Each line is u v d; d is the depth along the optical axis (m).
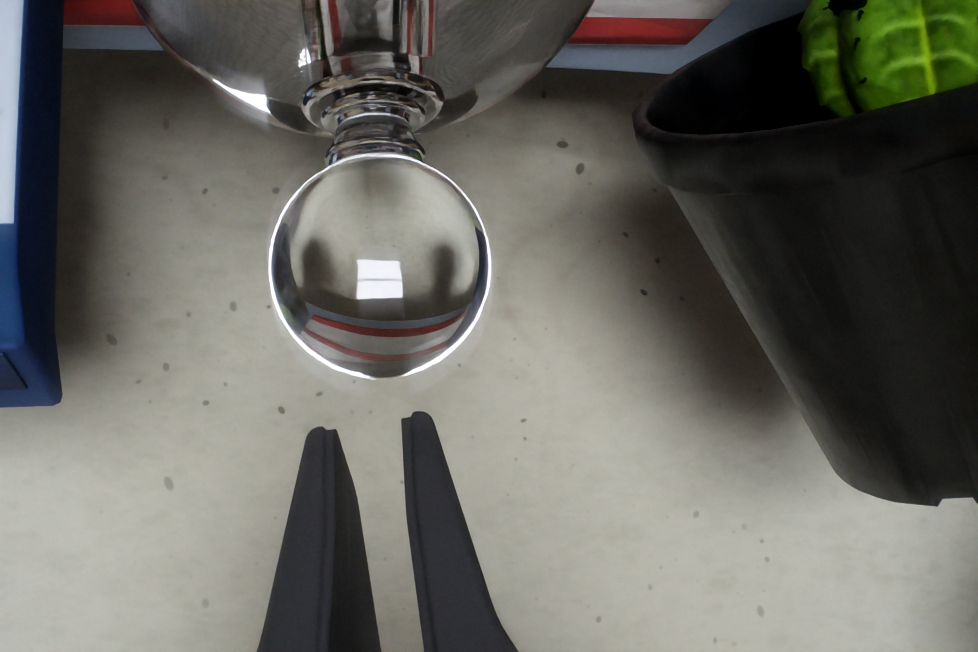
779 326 0.305
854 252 0.277
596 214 0.508
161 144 0.477
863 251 0.276
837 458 0.323
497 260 0.495
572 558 0.473
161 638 0.435
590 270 0.502
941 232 0.269
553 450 0.481
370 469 0.465
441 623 0.148
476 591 0.150
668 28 0.382
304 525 0.159
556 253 0.501
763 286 0.299
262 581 0.447
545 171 0.508
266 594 0.446
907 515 0.506
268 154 0.485
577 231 0.505
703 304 0.509
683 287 0.509
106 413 0.449
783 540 0.493
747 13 0.380
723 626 0.479
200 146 0.480
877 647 0.490
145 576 0.439
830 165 0.267
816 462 0.503
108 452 0.446
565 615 0.467
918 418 0.294
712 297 0.510
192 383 0.458
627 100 0.523
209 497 0.450
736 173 0.280
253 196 0.480
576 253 0.502
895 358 0.288
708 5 0.371
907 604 0.497
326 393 0.468
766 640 0.481
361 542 0.174
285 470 0.458
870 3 0.296
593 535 0.477
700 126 0.348
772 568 0.489
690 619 0.477
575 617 0.468
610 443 0.487
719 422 0.498
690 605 0.478
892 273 0.277
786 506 0.496
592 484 0.481
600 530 0.478
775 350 0.315
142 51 0.484
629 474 0.486
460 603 0.149
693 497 0.489
